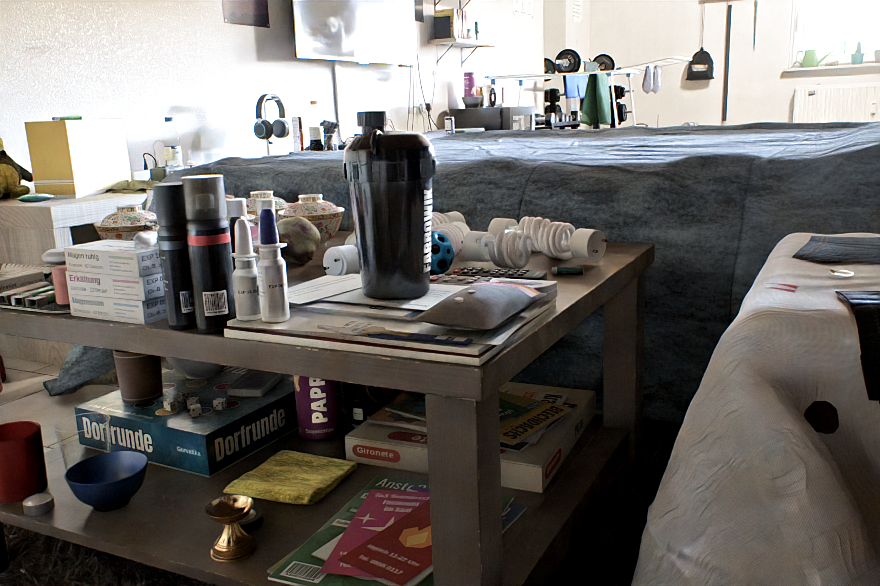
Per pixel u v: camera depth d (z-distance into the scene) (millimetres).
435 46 5001
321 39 3772
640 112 7706
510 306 791
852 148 1379
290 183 1770
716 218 1352
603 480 1214
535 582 962
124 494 1118
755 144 1908
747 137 2284
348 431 1379
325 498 1143
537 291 845
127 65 2933
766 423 684
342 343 793
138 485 1136
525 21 6287
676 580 784
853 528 639
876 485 691
